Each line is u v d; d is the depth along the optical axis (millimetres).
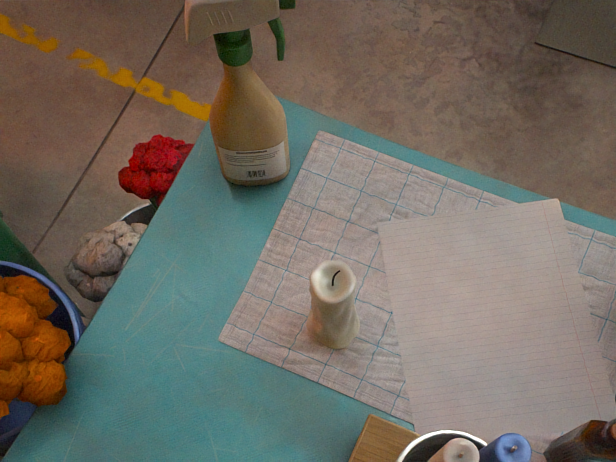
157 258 690
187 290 680
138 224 965
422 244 696
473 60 1726
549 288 681
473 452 333
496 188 718
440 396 645
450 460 332
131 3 1765
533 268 688
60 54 1716
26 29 1733
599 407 643
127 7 1761
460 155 1645
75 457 626
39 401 599
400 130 1666
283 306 674
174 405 642
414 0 1779
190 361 656
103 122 1661
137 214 1136
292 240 697
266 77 1708
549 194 1613
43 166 1622
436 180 720
